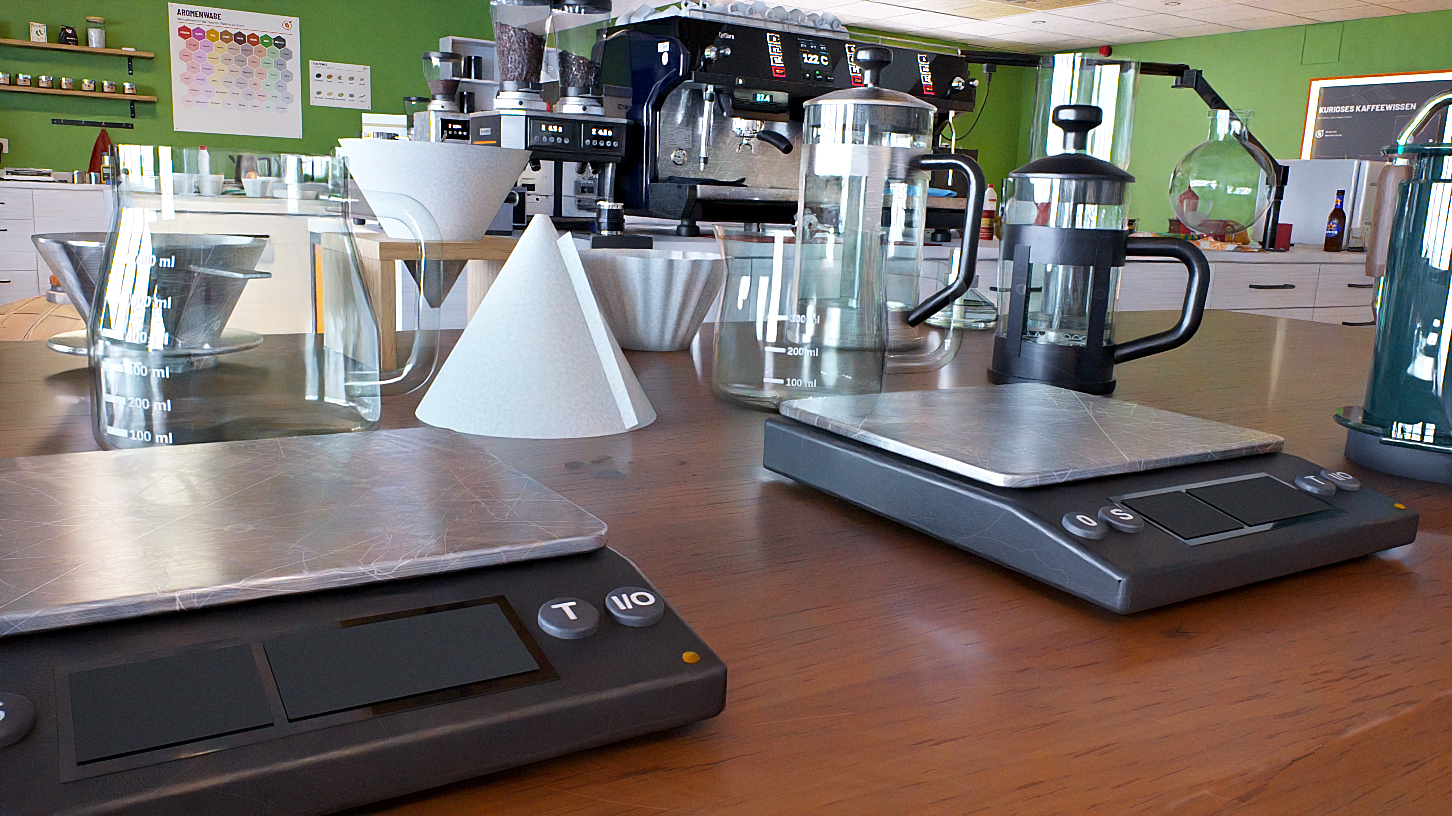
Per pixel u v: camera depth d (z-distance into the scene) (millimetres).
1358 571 355
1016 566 327
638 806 201
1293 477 386
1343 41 8309
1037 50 10600
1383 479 485
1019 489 342
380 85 7646
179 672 197
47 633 205
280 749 184
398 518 263
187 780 174
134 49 6704
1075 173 645
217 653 203
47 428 466
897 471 369
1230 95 9107
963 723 239
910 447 368
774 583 320
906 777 215
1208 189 9328
